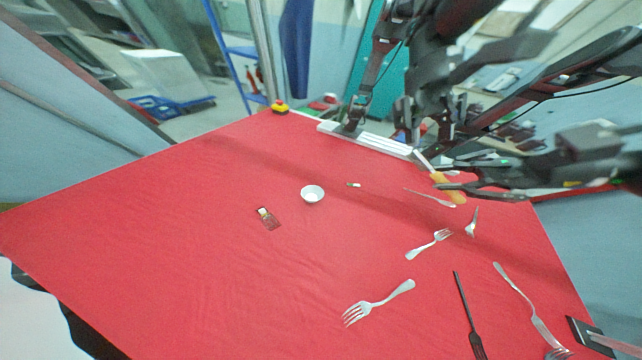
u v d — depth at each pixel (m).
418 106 0.220
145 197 0.371
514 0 1.296
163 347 0.221
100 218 0.326
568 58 0.256
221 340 0.233
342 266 0.325
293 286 0.290
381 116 2.391
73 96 0.446
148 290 0.260
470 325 0.285
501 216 0.483
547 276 0.369
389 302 0.293
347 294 0.293
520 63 1.578
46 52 0.378
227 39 2.220
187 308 0.251
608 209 0.612
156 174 0.420
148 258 0.290
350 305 0.282
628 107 0.755
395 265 0.340
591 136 0.135
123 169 0.417
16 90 0.360
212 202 0.386
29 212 0.316
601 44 0.224
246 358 0.224
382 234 0.387
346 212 0.418
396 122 0.234
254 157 0.518
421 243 0.385
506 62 0.150
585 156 0.143
